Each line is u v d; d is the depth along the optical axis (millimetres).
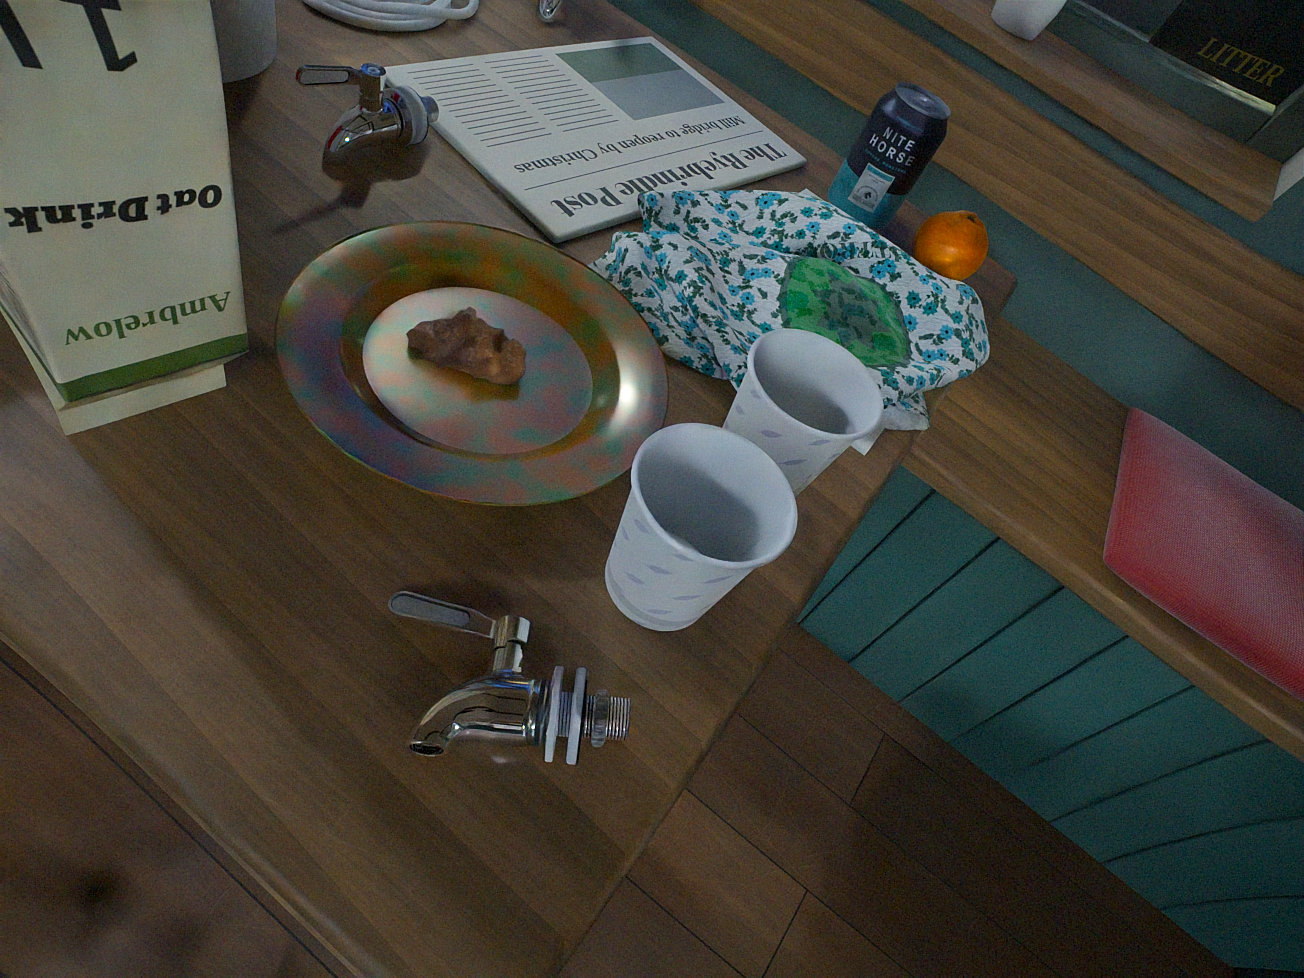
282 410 373
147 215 254
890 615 1205
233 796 273
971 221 615
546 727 293
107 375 286
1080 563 954
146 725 277
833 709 1256
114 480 326
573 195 539
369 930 263
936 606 1146
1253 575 962
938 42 1090
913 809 1198
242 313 307
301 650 311
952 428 1029
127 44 220
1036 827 1248
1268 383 1074
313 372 370
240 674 298
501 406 411
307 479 356
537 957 275
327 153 483
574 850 300
